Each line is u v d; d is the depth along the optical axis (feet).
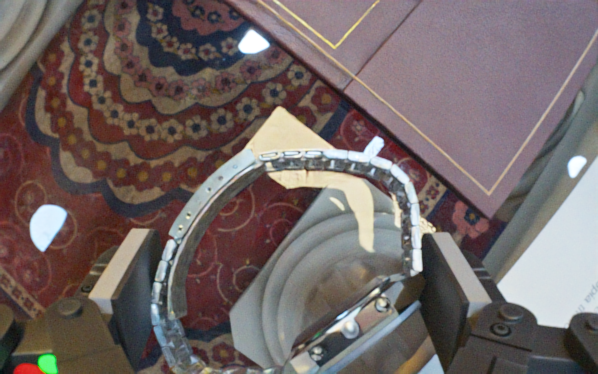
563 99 0.484
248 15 0.463
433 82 0.469
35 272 2.775
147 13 2.886
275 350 2.641
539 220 0.571
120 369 0.221
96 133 2.839
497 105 0.476
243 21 2.945
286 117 2.958
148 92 2.878
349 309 0.384
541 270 0.494
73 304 0.286
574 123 0.640
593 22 0.492
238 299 2.844
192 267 2.880
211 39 2.923
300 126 2.965
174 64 2.897
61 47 2.824
